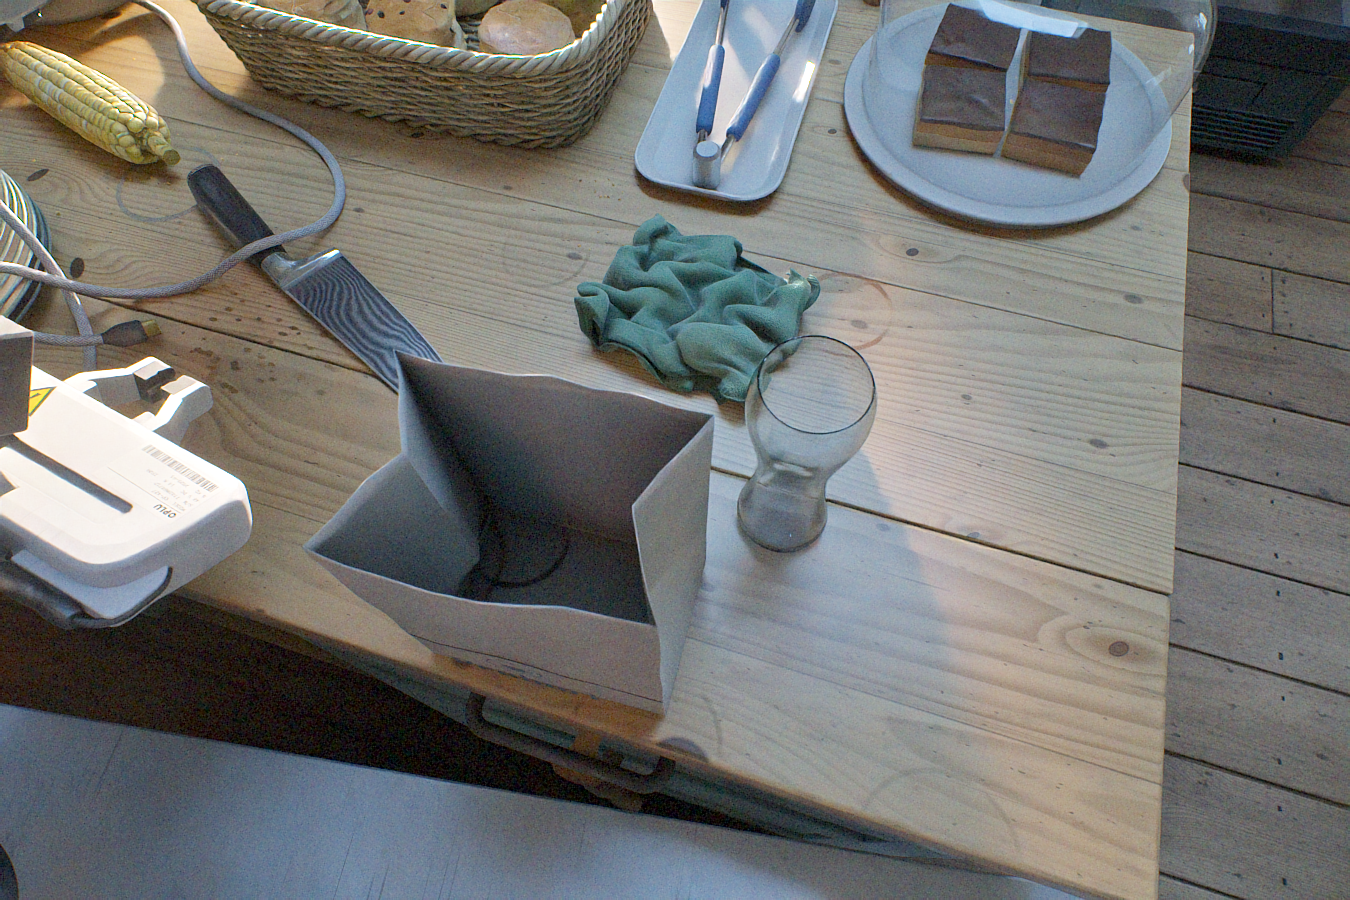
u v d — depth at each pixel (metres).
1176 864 1.162
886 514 0.454
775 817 0.809
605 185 0.572
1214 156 1.786
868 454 0.471
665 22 0.652
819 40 0.622
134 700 1.299
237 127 0.607
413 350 0.507
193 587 0.444
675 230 0.537
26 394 0.327
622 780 0.449
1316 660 1.287
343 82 0.579
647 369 0.489
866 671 0.415
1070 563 0.438
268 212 0.568
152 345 0.518
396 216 0.563
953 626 0.424
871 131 0.571
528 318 0.521
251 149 0.596
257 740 1.267
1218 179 1.755
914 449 0.472
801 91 0.599
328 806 0.500
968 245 0.540
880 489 0.461
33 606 0.329
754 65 0.617
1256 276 1.634
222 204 0.544
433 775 1.238
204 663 1.325
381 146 0.595
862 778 0.391
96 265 0.549
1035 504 0.454
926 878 0.475
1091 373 0.493
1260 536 1.383
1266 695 1.264
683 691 0.412
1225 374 1.531
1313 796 1.205
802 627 0.426
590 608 0.433
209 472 0.378
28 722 0.527
